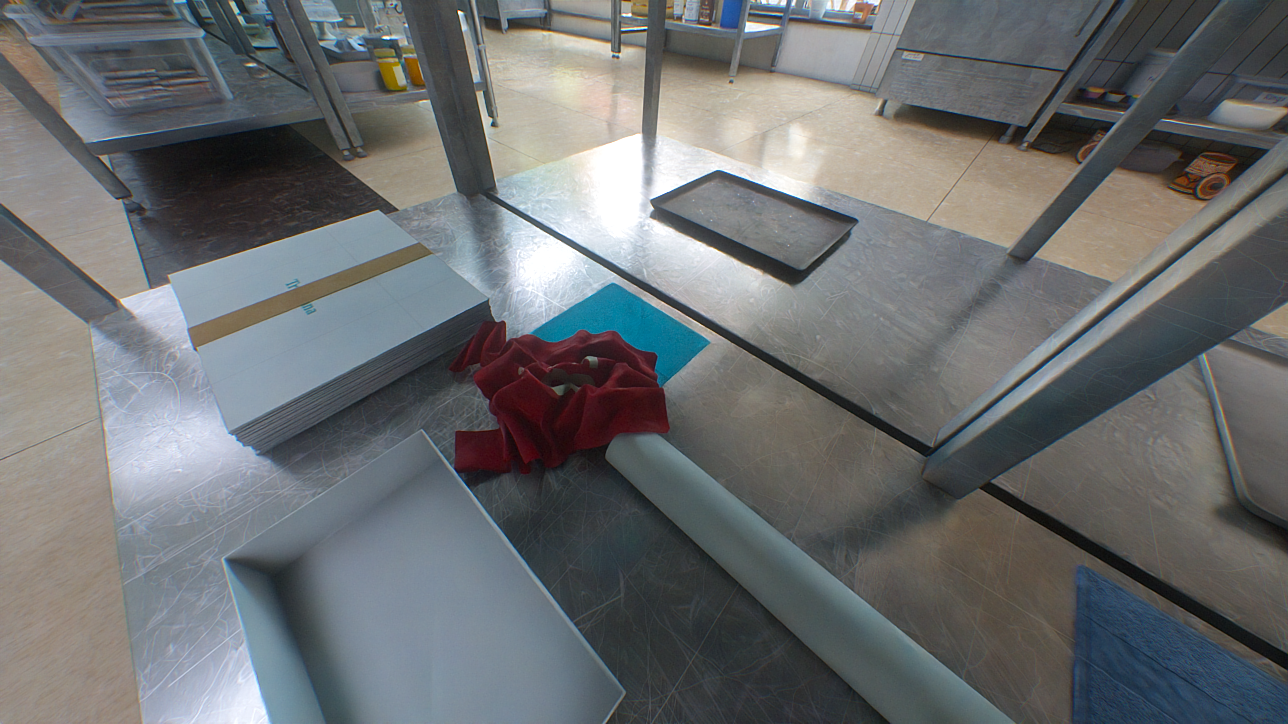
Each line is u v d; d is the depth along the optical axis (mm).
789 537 395
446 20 721
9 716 421
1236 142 1530
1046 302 699
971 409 437
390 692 299
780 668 321
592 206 908
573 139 1828
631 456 396
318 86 1374
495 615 336
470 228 816
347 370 461
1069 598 364
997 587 369
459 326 551
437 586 350
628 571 368
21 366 761
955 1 1836
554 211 884
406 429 468
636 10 3122
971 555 389
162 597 341
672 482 373
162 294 630
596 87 2587
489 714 292
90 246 1062
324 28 2390
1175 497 440
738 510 356
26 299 900
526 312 630
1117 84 2041
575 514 404
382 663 311
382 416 480
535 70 2906
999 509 423
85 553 535
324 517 361
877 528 404
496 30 4367
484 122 1966
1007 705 309
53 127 1034
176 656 313
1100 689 315
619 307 646
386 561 363
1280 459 476
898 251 810
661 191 981
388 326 518
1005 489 442
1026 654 333
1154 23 1881
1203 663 329
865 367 568
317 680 303
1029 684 319
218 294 553
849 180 1586
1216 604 365
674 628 337
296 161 1529
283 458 437
